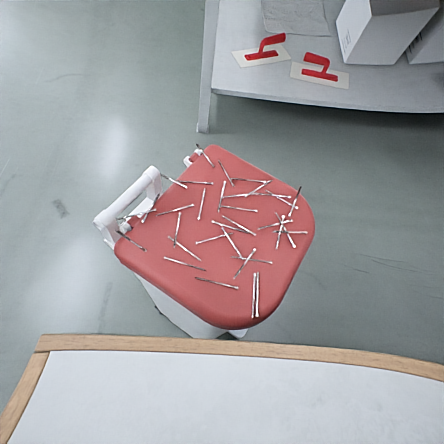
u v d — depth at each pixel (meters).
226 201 0.511
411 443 0.229
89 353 0.226
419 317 1.064
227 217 0.489
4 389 0.835
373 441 0.225
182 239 0.463
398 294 1.097
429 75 1.426
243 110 1.509
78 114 1.354
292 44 1.470
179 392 0.221
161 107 1.446
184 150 1.327
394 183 1.373
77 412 0.210
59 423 0.208
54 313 0.926
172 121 1.408
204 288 0.428
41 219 1.076
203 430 0.212
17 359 0.864
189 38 1.759
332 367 0.242
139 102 1.444
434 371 0.253
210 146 0.573
